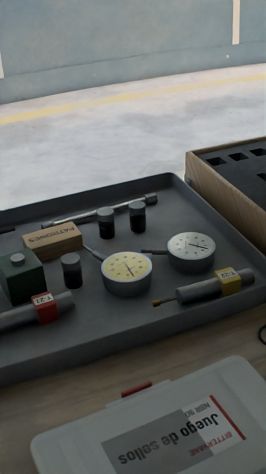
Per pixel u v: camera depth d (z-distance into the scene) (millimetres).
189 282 581
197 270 589
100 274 602
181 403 396
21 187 1269
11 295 550
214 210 660
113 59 1914
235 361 430
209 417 382
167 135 1498
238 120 1578
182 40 1974
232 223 670
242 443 360
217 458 351
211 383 411
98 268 612
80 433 377
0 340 517
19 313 522
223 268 599
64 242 629
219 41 2034
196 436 368
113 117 1649
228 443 361
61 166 1357
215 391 404
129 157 1381
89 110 1721
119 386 465
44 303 526
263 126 1529
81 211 727
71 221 660
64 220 687
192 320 512
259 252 577
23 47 1765
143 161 1355
